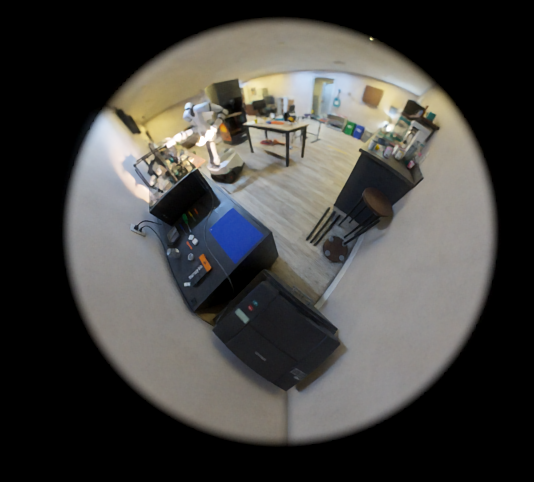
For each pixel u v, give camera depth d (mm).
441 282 132
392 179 667
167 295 339
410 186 552
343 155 2164
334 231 1348
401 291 287
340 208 1461
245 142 2594
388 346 165
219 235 550
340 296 748
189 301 405
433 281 165
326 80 2368
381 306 336
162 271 414
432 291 151
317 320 411
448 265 129
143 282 257
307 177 1778
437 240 214
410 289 248
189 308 400
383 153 634
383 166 659
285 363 252
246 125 1609
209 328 393
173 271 468
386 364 118
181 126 3581
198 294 424
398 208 682
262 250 625
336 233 1336
